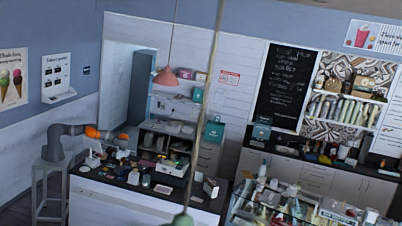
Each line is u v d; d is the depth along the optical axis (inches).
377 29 167.95
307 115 197.34
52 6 161.39
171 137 207.65
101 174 139.40
